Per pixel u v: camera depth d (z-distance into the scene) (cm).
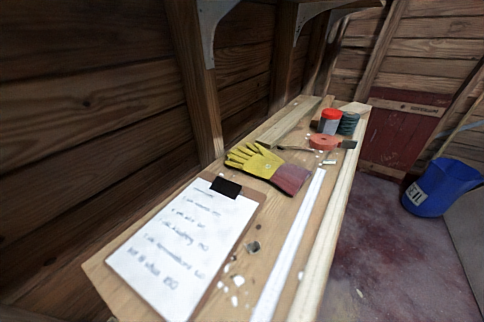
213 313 28.3
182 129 56.1
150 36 39.4
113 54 35.1
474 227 113.0
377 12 134.9
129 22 35.4
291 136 72.3
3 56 24.9
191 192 48.5
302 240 37.5
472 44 118.9
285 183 47.6
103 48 33.5
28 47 26.4
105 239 47.3
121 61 36.7
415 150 149.7
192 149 63.1
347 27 148.7
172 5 38.2
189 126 58.1
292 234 38.5
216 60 58.0
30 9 25.4
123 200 47.7
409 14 126.9
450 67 129.5
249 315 28.0
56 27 27.9
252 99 85.8
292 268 33.2
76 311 47.7
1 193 29.1
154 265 33.8
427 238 121.3
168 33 42.4
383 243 119.3
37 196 32.9
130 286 31.2
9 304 35.1
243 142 69.5
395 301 94.5
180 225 40.5
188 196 47.4
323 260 33.6
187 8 36.6
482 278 96.3
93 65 33.2
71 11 28.6
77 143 35.4
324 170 54.9
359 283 101.3
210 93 47.9
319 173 53.9
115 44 34.8
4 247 32.2
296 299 29.0
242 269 33.3
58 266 40.1
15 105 27.2
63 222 37.9
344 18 135.2
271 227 40.0
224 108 70.1
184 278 31.9
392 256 112.6
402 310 91.5
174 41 43.3
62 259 40.2
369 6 95.6
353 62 159.0
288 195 47.4
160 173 55.0
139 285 31.2
